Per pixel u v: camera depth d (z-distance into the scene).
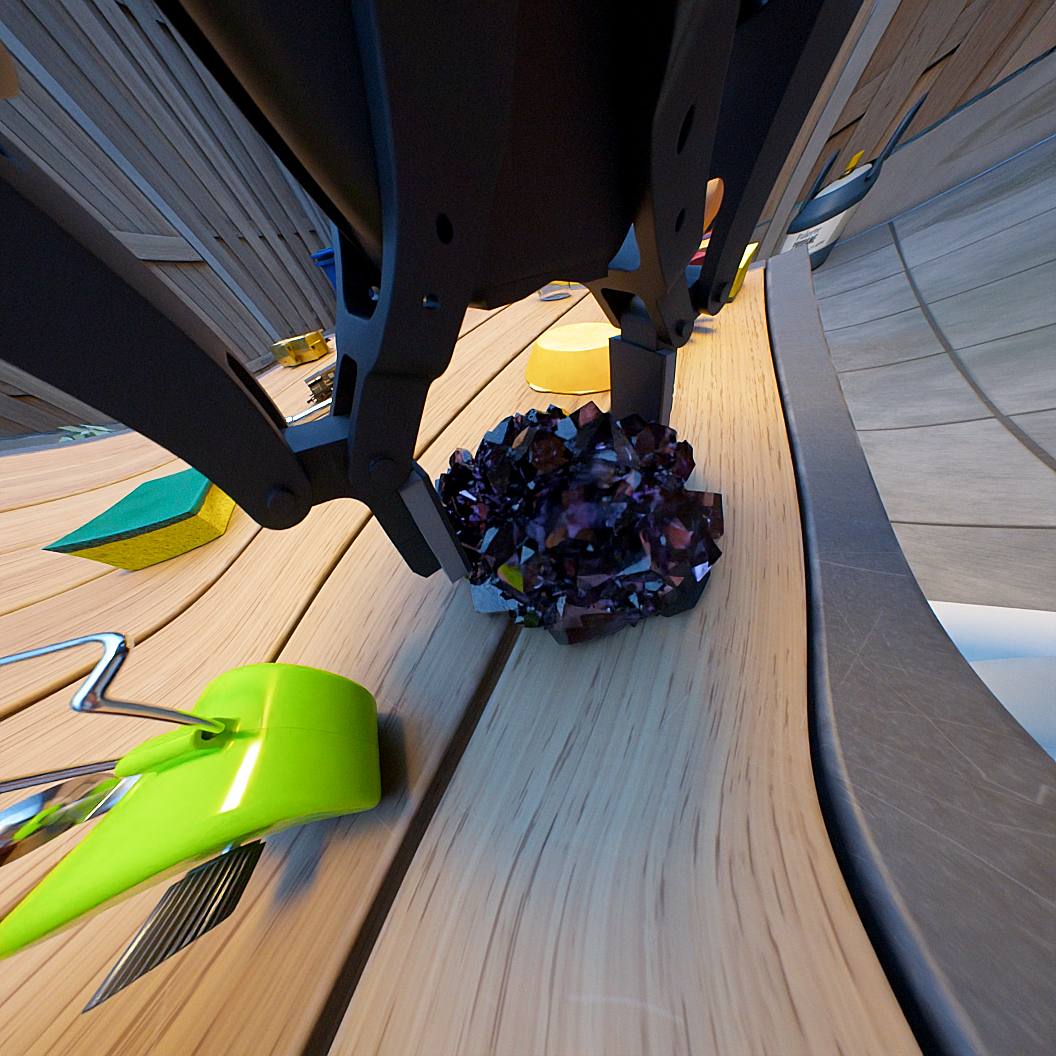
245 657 0.125
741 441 0.139
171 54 2.935
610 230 0.055
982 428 0.992
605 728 0.086
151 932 0.057
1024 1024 0.055
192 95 2.976
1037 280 1.368
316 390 0.289
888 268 1.813
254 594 0.149
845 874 0.063
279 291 3.351
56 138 2.590
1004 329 1.248
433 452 0.180
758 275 0.281
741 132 0.066
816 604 0.090
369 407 0.051
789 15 0.062
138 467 0.314
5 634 0.165
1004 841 0.062
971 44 1.955
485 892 0.066
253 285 3.187
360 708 0.077
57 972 0.082
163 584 0.172
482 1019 0.059
